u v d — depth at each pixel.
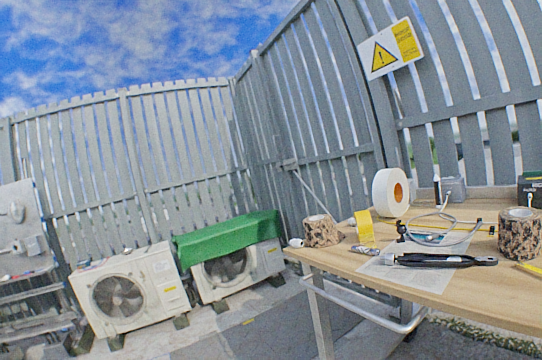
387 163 0.974
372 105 0.986
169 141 2.040
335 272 0.449
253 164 2.344
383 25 0.823
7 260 1.043
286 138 1.749
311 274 0.517
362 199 1.233
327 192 1.491
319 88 1.291
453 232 0.414
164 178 2.016
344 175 1.315
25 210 1.145
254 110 2.148
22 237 1.122
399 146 0.938
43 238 1.207
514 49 0.406
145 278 1.436
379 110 0.931
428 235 0.448
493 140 0.581
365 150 1.086
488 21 0.443
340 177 1.349
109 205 1.775
